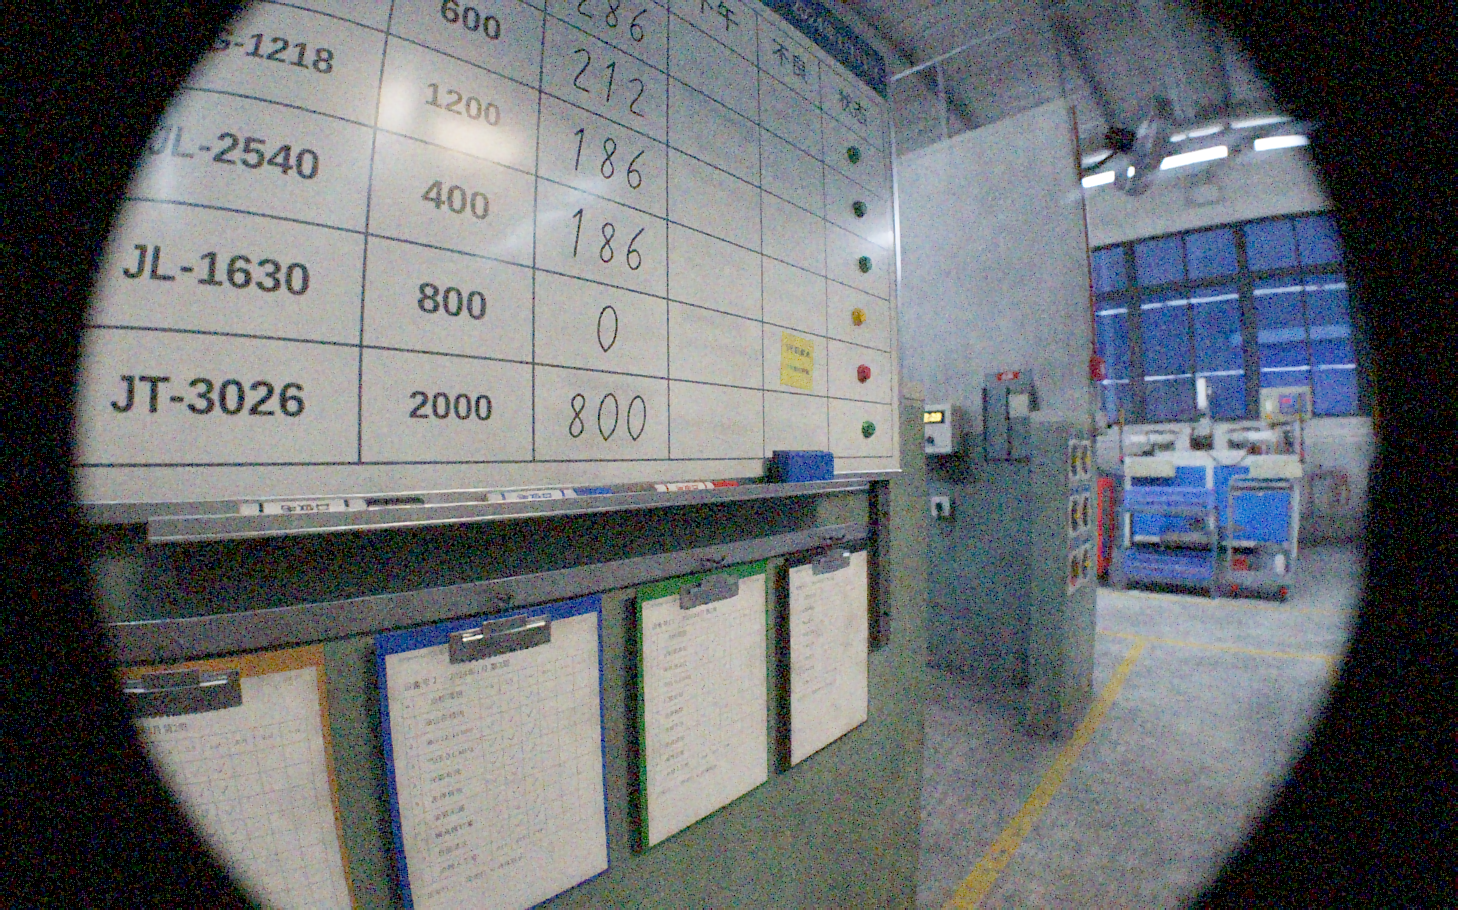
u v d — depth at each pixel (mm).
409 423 464
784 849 849
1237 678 2284
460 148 493
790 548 856
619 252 615
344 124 423
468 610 522
